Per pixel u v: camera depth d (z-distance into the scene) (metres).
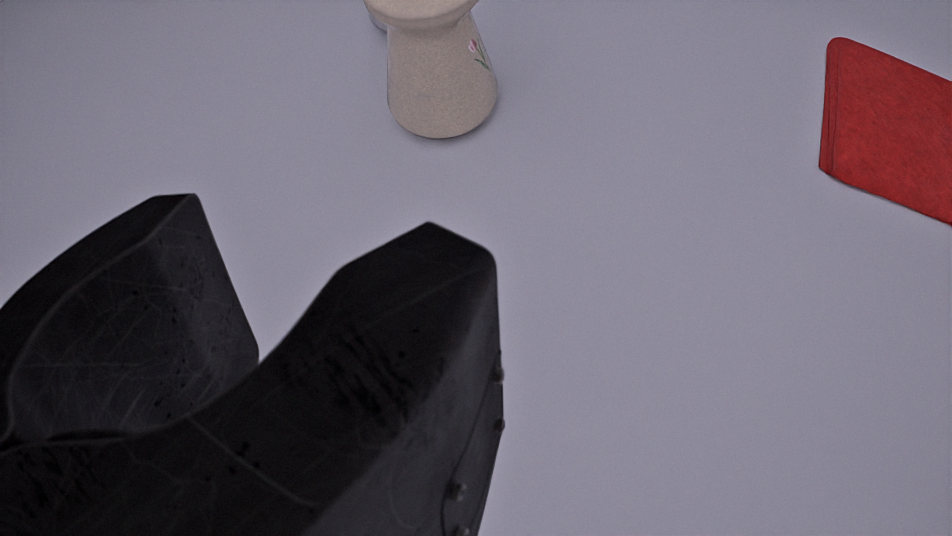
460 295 0.112
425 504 0.106
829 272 0.383
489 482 0.152
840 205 0.400
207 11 0.494
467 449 0.122
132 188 0.433
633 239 0.398
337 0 0.486
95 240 0.126
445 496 0.114
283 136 0.440
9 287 0.411
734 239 0.395
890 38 0.454
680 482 0.344
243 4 0.493
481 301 0.117
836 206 0.400
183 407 0.148
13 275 0.414
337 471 0.080
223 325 0.163
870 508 0.328
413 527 0.104
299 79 0.458
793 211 0.400
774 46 0.451
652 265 0.391
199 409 0.087
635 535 0.335
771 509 0.334
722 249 0.393
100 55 0.489
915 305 0.371
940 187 0.393
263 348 0.385
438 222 0.409
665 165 0.416
